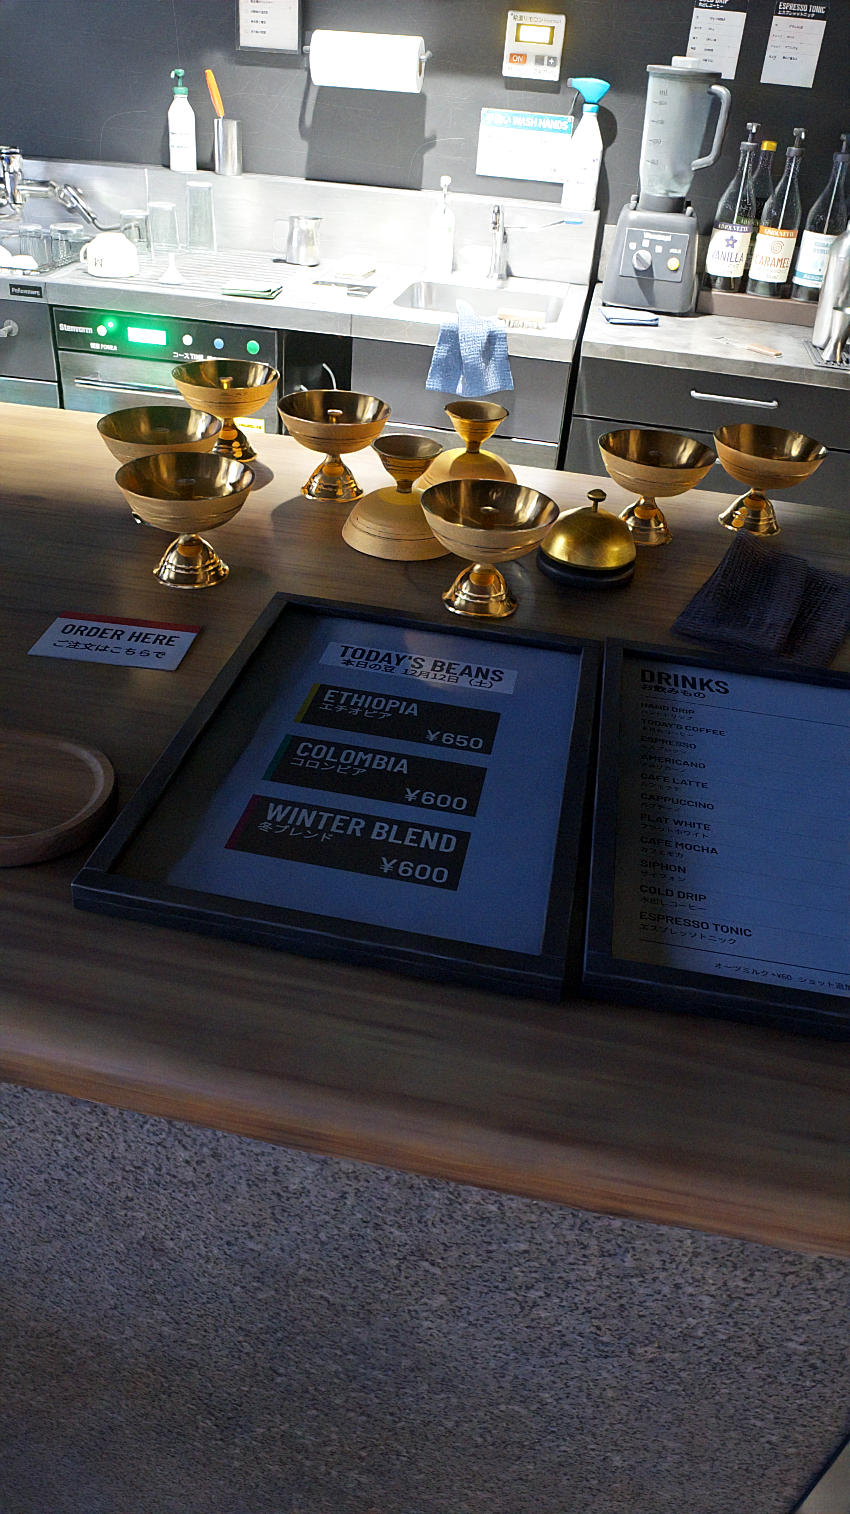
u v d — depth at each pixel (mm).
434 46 2209
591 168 2234
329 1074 435
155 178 2394
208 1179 583
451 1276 594
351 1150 433
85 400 2175
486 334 1942
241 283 2075
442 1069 441
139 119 2392
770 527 946
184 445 816
